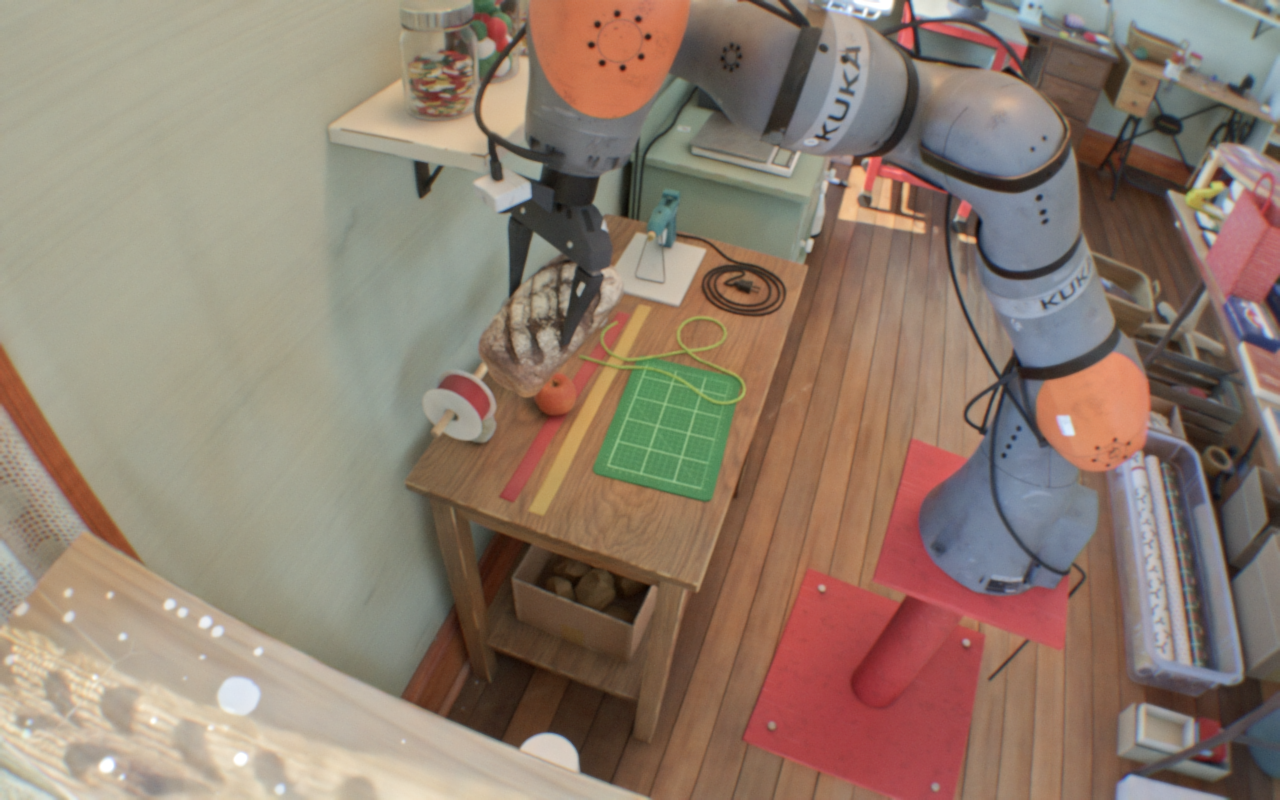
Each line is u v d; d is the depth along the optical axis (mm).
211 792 317
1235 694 1626
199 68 528
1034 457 1018
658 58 563
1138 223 3447
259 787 324
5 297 418
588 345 1298
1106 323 804
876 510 2008
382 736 353
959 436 2234
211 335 645
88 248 480
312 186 725
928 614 1307
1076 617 1794
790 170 1613
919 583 1125
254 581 808
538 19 552
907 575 1135
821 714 1571
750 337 1350
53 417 486
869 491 2054
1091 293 787
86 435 524
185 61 511
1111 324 809
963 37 2541
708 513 1068
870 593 1804
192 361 629
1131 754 1494
